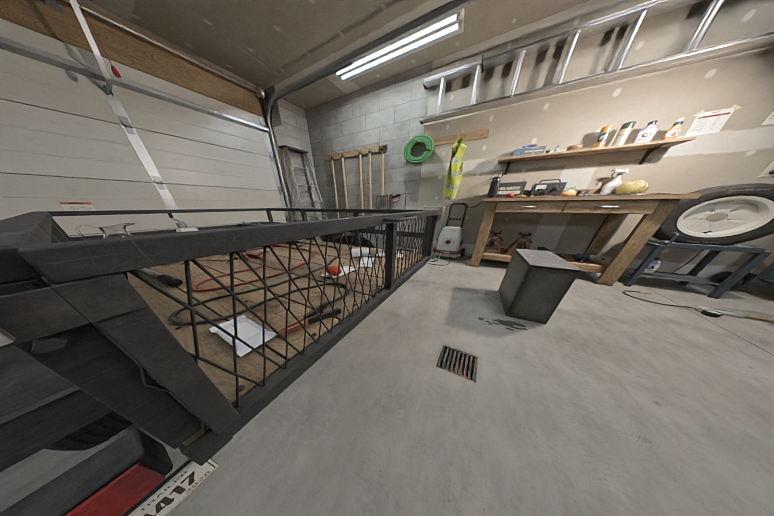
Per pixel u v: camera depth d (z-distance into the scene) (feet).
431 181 7.324
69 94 4.041
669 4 3.559
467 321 3.390
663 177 4.610
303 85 6.019
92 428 1.301
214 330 1.345
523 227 6.481
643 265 4.493
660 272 4.870
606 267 4.750
